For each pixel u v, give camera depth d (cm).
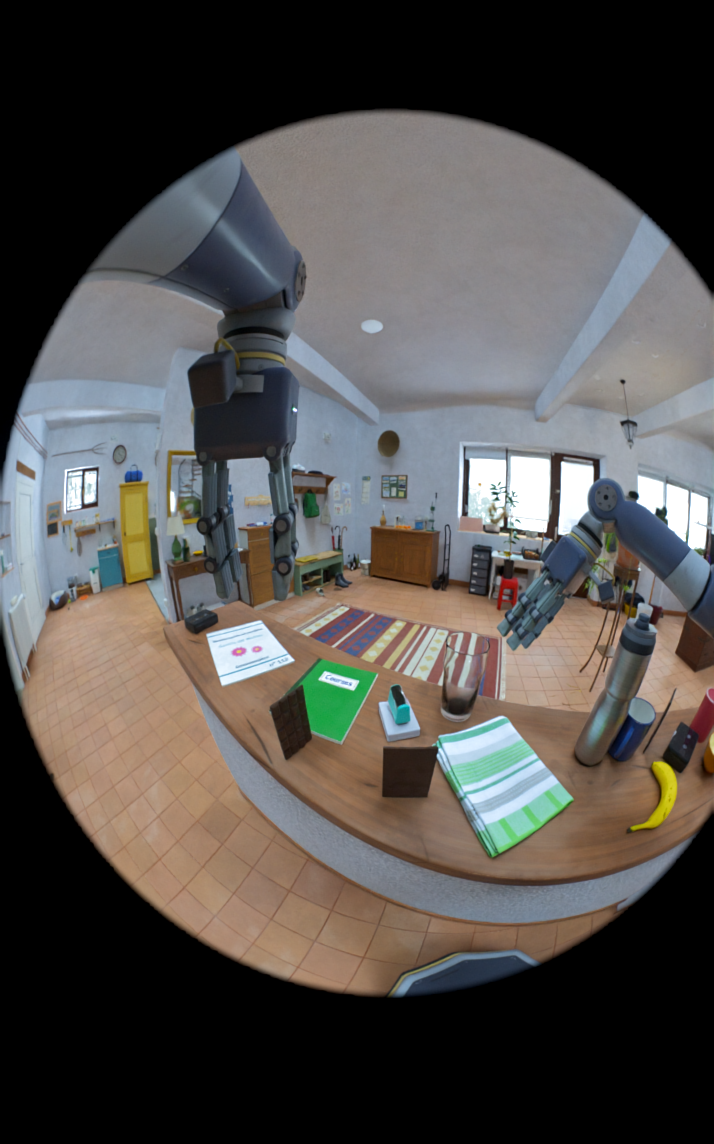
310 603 355.5
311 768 31.7
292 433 18.3
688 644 132.3
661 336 71.0
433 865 17.2
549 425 342.4
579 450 324.1
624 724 24.4
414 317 190.5
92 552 237.0
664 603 260.9
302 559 387.8
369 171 32.9
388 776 26.8
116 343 81.0
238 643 63.5
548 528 402.2
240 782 72.5
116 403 154.8
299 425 373.2
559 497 383.4
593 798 18.9
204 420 14.0
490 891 19.6
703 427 123.9
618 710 23.0
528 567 358.5
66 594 155.5
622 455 282.8
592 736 25.9
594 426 301.2
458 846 19.2
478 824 21.0
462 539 447.5
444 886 24.8
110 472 260.2
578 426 316.6
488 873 14.0
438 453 444.6
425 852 18.8
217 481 18.6
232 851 48.0
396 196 54.2
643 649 21.0
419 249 102.2
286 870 49.5
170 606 213.6
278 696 47.3
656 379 133.1
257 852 53.6
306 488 408.9
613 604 322.1
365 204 60.5
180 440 202.8
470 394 368.9
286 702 32.4
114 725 70.8
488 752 33.9
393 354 267.5
